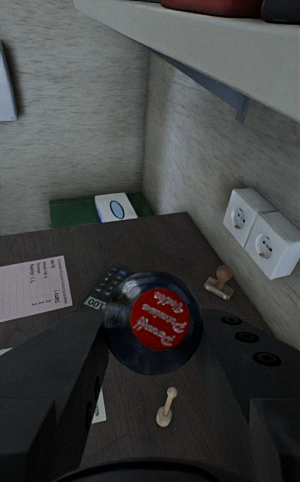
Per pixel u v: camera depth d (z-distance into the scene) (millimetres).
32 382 75
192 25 123
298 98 77
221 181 648
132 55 939
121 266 654
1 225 1195
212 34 110
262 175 517
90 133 1063
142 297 70
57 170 1116
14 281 600
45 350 93
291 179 453
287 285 497
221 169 641
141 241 725
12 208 1161
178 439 403
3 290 581
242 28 94
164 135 932
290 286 491
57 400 68
